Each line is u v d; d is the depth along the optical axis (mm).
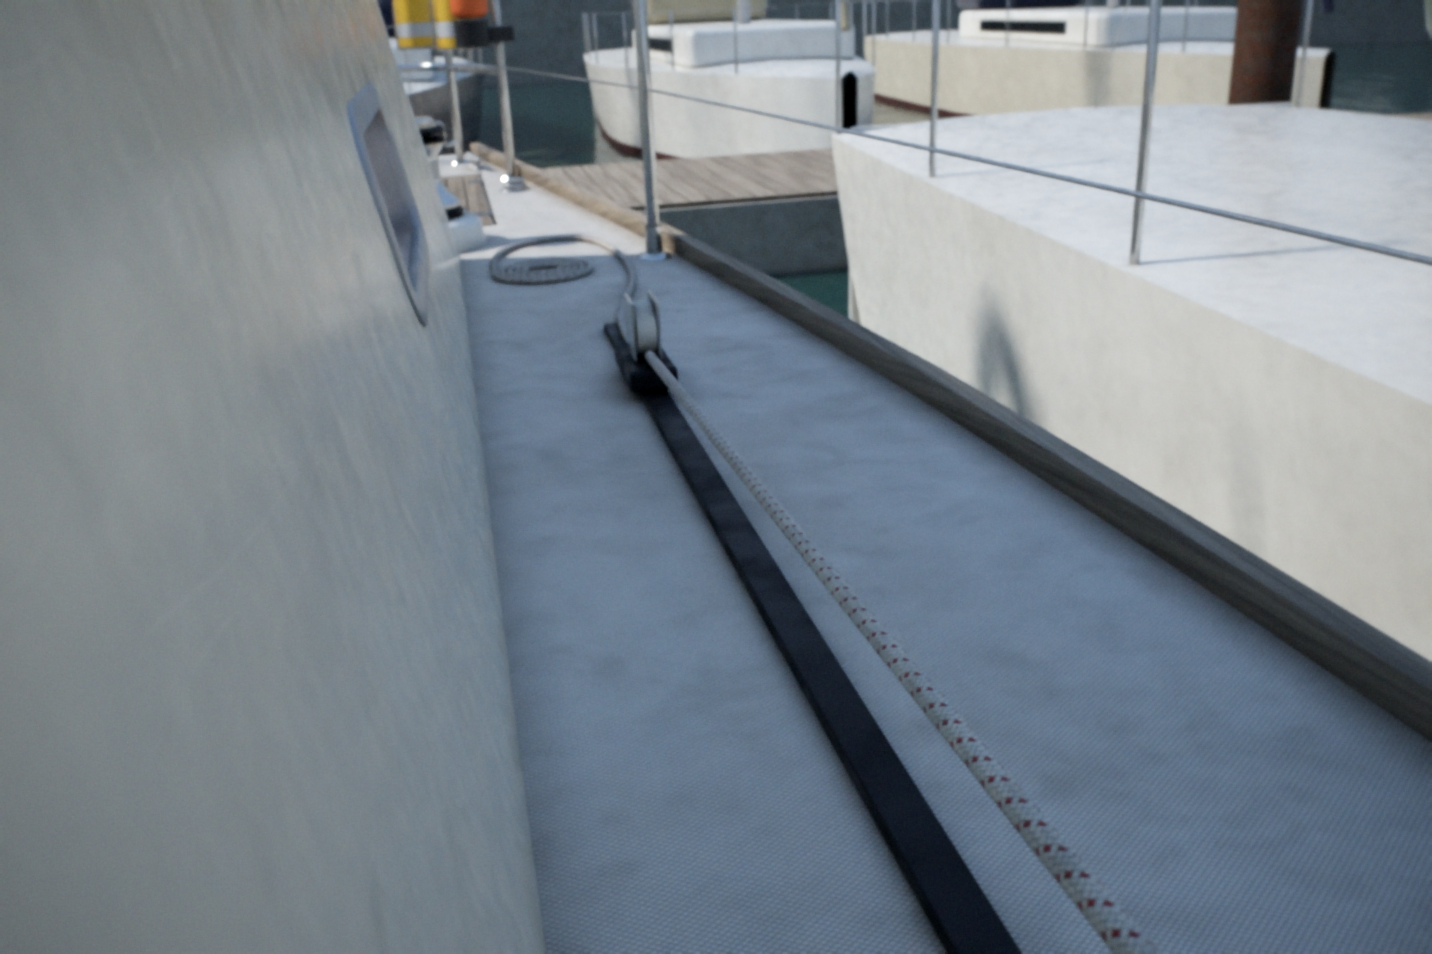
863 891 623
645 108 2094
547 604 941
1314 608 810
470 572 799
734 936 596
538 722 785
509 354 1625
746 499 1121
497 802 593
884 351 1441
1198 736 737
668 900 623
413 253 1208
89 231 259
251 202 449
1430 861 618
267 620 303
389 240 947
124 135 307
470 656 667
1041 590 927
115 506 227
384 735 394
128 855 186
